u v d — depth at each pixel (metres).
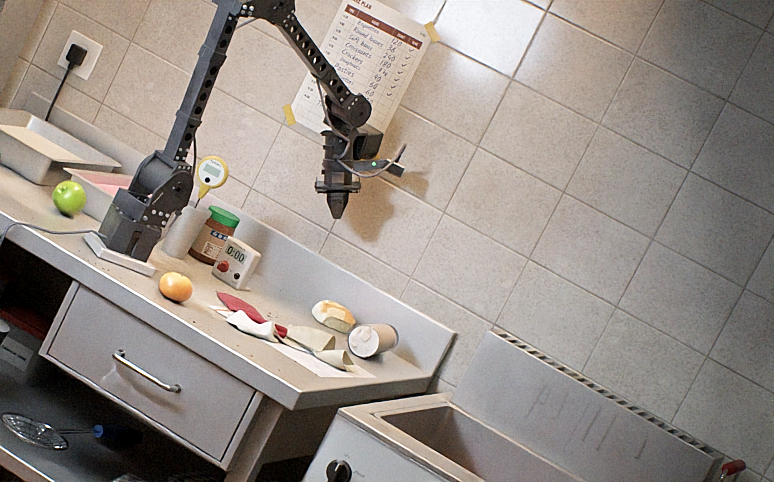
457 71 4.535
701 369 4.327
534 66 4.466
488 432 4.331
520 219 4.480
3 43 4.816
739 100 4.294
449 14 4.541
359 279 4.606
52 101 4.893
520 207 4.480
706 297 4.323
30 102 4.933
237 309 4.268
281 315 4.434
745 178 4.290
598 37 4.411
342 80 4.639
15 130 4.784
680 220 4.344
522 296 4.479
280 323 4.361
